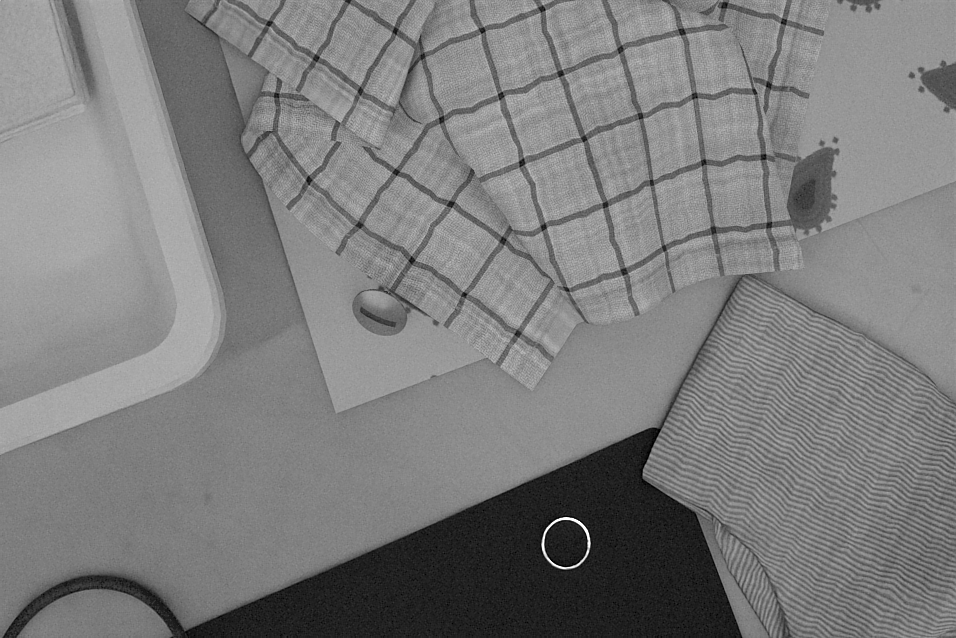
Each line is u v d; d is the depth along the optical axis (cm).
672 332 57.6
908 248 57.7
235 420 57.5
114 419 57.4
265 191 57.7
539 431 57.5
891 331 57.6
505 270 57.3
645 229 55.7
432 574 57.0
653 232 56.1
